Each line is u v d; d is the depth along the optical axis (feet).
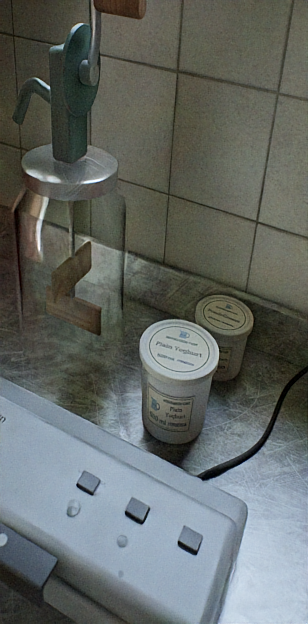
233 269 2.571
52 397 2.213
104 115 2.560
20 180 2.984
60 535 1.412
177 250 2.678
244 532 1.792
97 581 1.340
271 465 2.030
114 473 1.586
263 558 1.723
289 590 1.646
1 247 3.157
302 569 1.705
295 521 1.844
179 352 2.000
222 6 2.107
